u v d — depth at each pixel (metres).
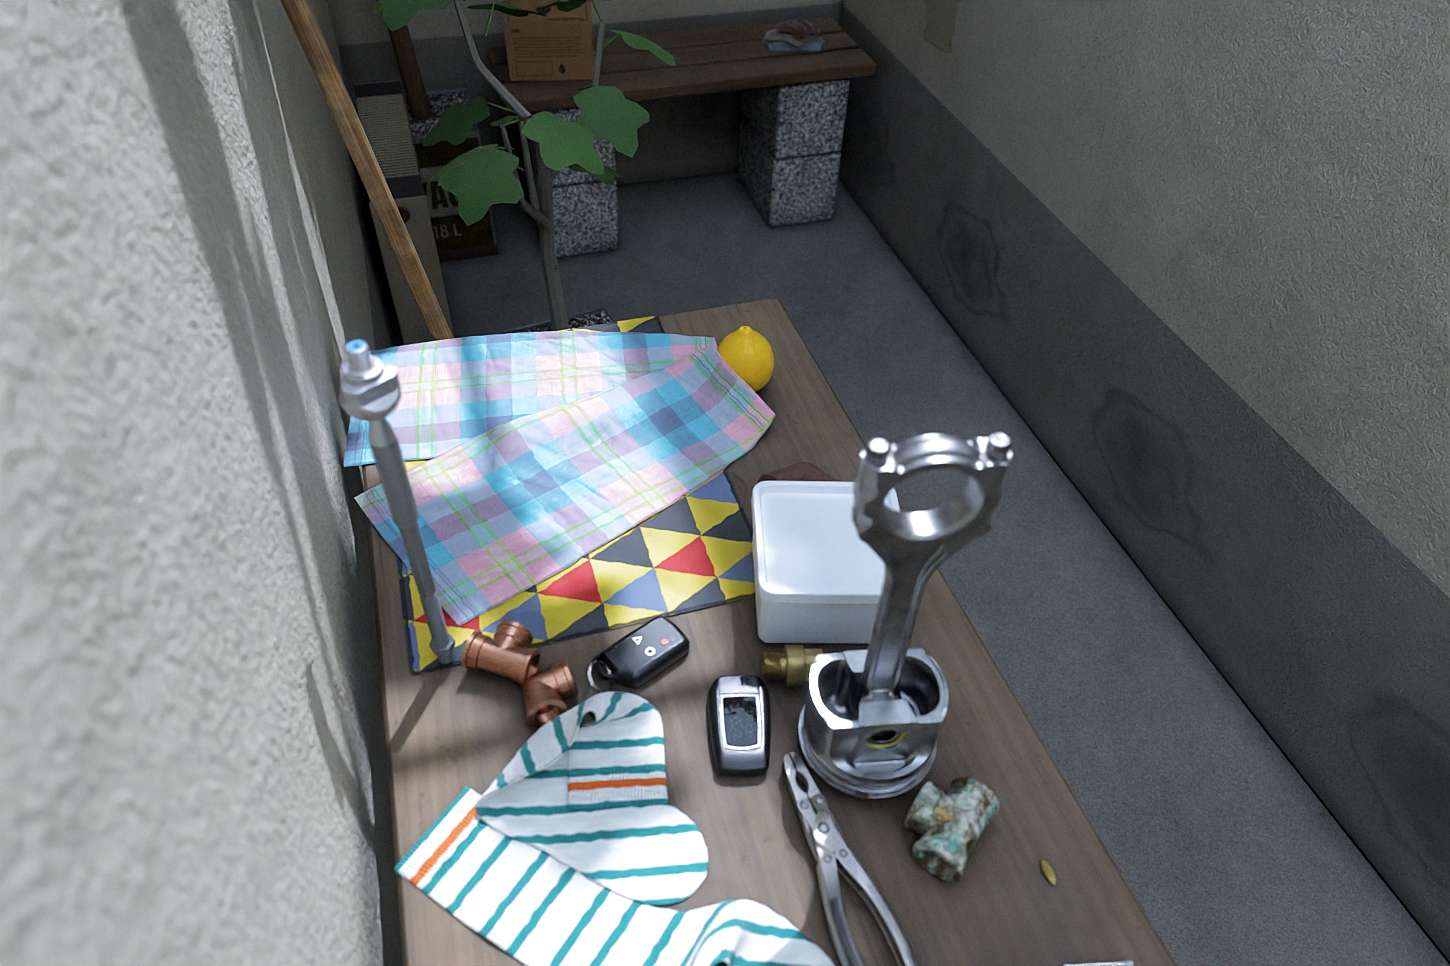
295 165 1.068
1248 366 1.579
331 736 0.642
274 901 0.447
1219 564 1.728
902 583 0.593
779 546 0.775
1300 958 1.442
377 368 0.568
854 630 0.774
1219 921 1.473
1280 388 1.527
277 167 0.928
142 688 0.342
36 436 0.300
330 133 1.626
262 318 0.696
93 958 0.272
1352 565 1.465
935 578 0.844
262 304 0.707
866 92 2.683
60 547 0.301
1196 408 1.707
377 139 2.010
